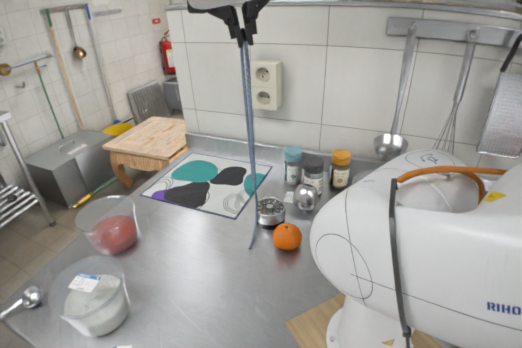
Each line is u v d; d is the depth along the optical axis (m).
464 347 0.156
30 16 1.982
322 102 0.752
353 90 0.707
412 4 0.564
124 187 2.346
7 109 1.986
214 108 0.887
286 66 0.739
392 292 0.179
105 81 2.738
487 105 0.606
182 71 0.862
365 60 0.661
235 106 0.856
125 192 2.285
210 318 0.472
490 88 0.586
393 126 0.663
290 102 0.785
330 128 0.780
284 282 0.528
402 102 0.677
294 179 0.772
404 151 0.683
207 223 0.670
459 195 0.226
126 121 3.095
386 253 0.176
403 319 0.174
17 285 1.515
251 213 0.695
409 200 0.206
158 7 3.242
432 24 0.567
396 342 0.330
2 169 2.027
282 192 0.763
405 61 0.587
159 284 0.531
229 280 0.535
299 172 0.767
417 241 0.160
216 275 0.546
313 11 0.648
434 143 0.696
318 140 0.812
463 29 0.548
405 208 0.174
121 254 0.595
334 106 0.746
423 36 0.585
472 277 0.135
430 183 0.222
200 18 0.755
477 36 0.520
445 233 0.148
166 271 0.556
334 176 0.743
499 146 0.605
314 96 0.752
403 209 0.174
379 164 0.761
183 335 0.447
